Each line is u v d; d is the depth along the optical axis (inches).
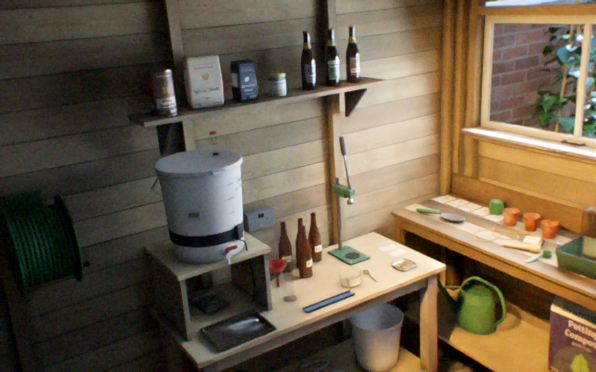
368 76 128.89
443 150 144.91
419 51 134.83
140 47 101.94
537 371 121.30
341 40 123.05
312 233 130.85
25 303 102.05
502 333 134.01
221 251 99.32
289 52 117.25
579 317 112.61
